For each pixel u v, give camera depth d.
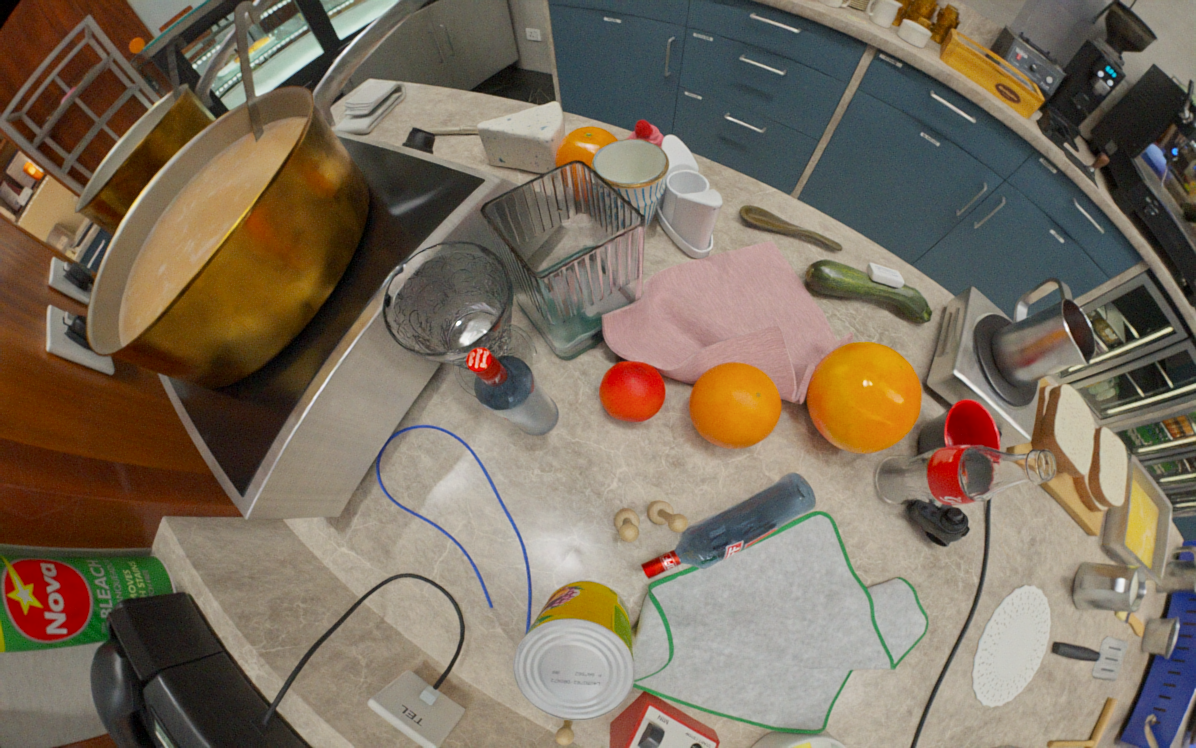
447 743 0.182
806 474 0.321
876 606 0.269
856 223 1.347
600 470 0.325
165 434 0.232
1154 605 0.209
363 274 0.232
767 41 0.875
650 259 0.388
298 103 0.192
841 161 1.142
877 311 0.371
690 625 0.273
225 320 0.157
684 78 1.169
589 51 1.220
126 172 0.172
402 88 0.497
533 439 0.334
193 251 0.169
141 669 0.081
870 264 0.342
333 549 0.301
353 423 0.255
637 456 0.329
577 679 0.188
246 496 0.188
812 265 0.355
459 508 0.316
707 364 0.331
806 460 0.325
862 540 0.301
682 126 1.398
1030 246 0.865
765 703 0.256
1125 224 0.503
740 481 0.321
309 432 0.215
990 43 0.652
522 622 0.286
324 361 0.214
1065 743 0.165
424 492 0.320
